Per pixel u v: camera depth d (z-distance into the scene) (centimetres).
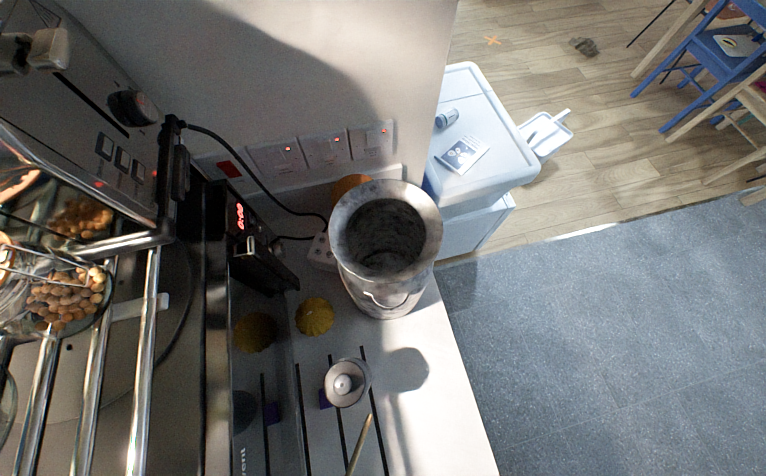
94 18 28.9
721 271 161.8
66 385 31.0
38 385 24.7
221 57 35.1
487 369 139.0
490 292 154.6
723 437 129.2
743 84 160.3
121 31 30.4
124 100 27.4
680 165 192.3
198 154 47.2
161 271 36.4
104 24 29.5
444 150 91.3
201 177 47.3
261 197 60.1
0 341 26.1
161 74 35.1
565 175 187.3
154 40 31.8
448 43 41.0
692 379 138.7
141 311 27.6
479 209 113.8
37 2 21.2
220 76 37.1
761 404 134.9
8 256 19.4
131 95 27.7
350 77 41.9
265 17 32.5
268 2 31.4
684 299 154.8
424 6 35.8
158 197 29.8
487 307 151.3
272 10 32.1
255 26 33.1
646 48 243.2
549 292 155.2
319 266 62.5
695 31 176.1
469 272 159.0
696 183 186.5
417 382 56.1
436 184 86.2
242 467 30.8
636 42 246.3
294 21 33.6
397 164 63.5
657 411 132.9
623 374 139.1
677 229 172.3
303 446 51.5
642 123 207.5
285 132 47.9
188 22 31.1
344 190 57.3
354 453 46.1
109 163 24.5
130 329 33.3
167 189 31.1
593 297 154.4
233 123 43.8
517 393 135.0
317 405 54.2
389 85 44.8
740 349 144.8
